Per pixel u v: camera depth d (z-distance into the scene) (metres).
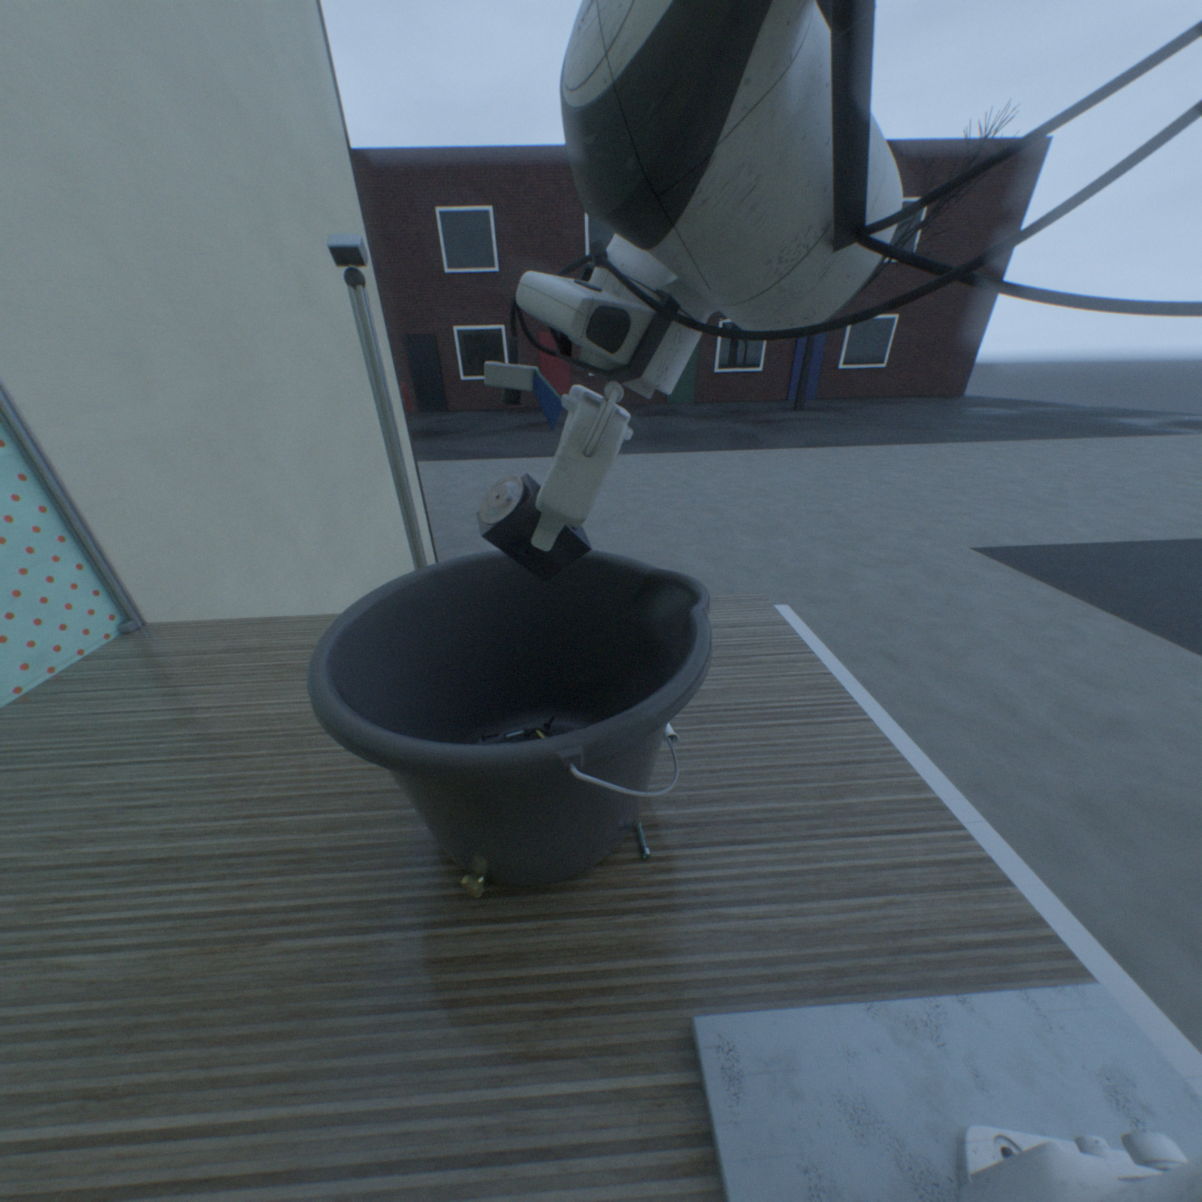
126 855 0.472
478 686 0.579
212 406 1.254
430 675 0.521
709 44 0.145
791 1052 0.314
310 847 0.475
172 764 0.580
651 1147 0.288
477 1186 0.276
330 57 1.999
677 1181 0.276
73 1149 0.294
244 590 1.344
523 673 0.602
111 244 0.994
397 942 0.394
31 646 0.732
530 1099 0.308
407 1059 0.328
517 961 0.380
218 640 0.845
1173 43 0.140
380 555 2.283
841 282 0.227
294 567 1.586
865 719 0.619
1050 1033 0.319
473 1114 0.303
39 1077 0.324
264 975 0.375
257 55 1.510
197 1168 0.285
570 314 0.258
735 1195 0.261
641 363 0.296
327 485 1.821
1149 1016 0.340
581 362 0.320
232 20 1.399
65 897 0.436
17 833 0.498
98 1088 0.318
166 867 0.460
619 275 0.275
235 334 1.353
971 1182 0.255
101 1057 0.333
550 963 0.378
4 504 0.706
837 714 0.629
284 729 0.632
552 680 0.609
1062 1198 0.204
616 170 0.177
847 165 0.178
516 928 0.402
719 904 0.415
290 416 1.601
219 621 0.909
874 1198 0.259
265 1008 0.356
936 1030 0.322
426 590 0.506
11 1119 0.306
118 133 1.021
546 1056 0.327
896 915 0.403
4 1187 0.281
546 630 0.584
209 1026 0.347
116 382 0.992
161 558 1.080
